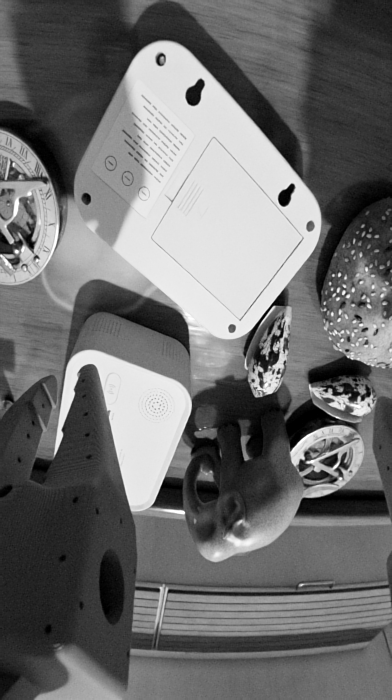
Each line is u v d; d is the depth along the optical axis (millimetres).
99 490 83
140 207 166
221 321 197
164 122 148
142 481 262
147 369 211
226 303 192
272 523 225
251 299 191
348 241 196
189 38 162
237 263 181
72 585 64
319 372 266
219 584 1105
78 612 62
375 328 192
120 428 236
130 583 89
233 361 258
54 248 192
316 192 202
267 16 157
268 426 270
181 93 142
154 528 1213
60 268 219
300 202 167
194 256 179
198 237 174
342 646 1432
